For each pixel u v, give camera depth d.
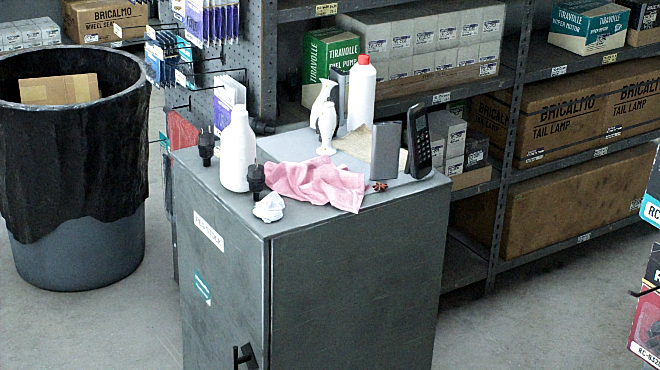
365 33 2.439
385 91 2.546
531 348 2.874
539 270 3.276
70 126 2.724
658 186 0.872
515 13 3.076
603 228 3.369
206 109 2.571
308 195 1.987
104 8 4.877
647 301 0.943
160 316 2.955
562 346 2.888
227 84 2.287
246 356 2.043
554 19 3.000
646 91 3.182
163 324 2.918
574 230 3.286
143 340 2.842
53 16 5.037
